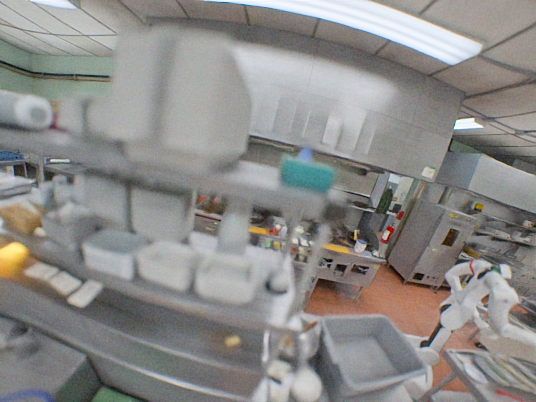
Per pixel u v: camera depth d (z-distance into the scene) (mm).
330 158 2688
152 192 629
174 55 278
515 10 704
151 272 486
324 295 2540
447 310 1142
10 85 2461
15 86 2520
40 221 559
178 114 305
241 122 528
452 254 2805
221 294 491
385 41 1212
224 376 556
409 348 766
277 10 1192
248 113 621
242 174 442
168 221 656
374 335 974
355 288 2821
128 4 1255
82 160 378
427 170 1714
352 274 2363
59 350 576
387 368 794
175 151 339
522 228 3267
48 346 572
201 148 320
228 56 282
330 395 643
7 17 1674
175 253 580
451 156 2597
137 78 286
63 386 499
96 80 2672
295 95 1618
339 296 2573
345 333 943
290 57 1520
